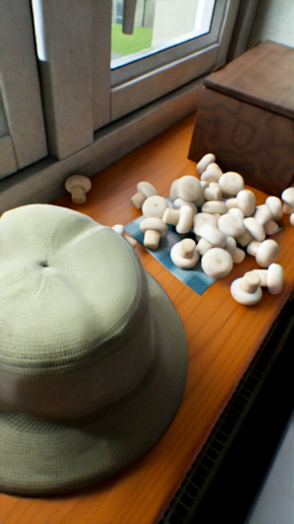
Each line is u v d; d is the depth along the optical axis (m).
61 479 0.282
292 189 0.537
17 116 0.413
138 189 0.521
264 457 1.124
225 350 0.386
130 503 0.286
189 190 0.478
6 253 0.293
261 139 0.534
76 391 0.256
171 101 0.653
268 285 0.427
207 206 0.494
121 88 0.542
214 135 0.574
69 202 0.522
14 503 0.279
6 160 0.433
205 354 0.381
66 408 0.274
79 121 0.479
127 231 0.493
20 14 0.354
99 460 0.290
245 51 0.817
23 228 0.306
